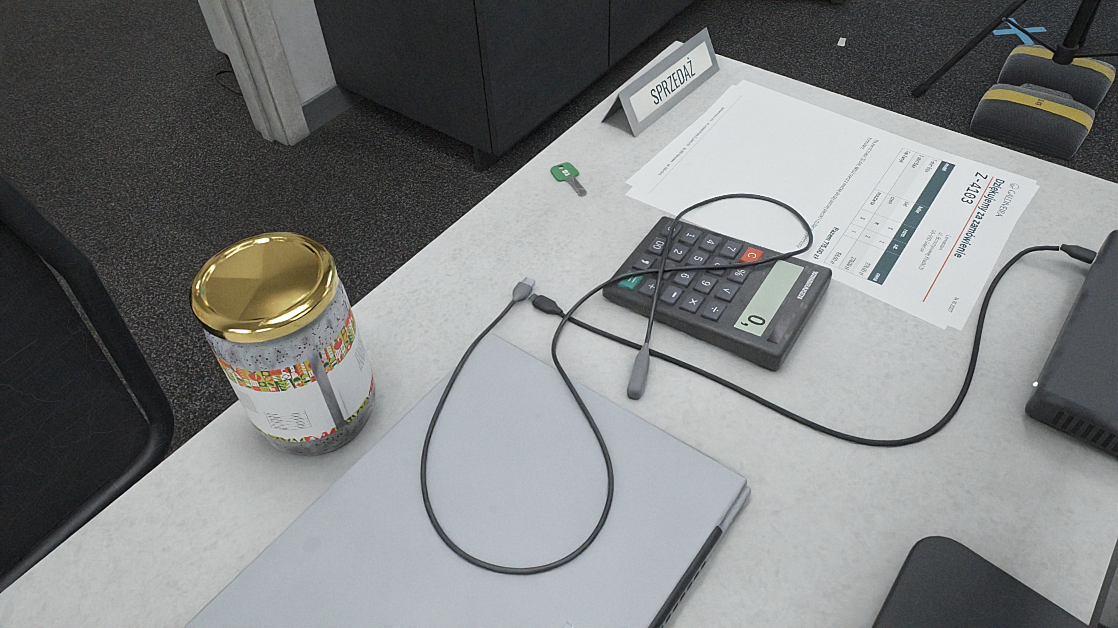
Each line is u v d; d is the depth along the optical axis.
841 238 0.698
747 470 0.552
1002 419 0.572
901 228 0.704
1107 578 0.386
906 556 0.508
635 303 0.642
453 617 0.474
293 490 0.554
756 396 0.588
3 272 0.660
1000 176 0.745
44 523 0.757
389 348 0.636
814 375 0.603
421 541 0.506
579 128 0.821
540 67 1.858
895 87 2.144
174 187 1.973
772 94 0.847
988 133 1.979
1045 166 0.753
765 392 0.594
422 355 0.630
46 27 2.516
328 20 1.954
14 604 0.509
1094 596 0.488
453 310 0.660
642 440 0.550
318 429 0.540
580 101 2.157
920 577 0.484
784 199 0.735
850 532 0.519
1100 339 0.578
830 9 2.426
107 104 2.223
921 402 0.584
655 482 0.528
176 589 0.511
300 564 0.499
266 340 0.472
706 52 0.865
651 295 0.640
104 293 0.711
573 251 0.701
